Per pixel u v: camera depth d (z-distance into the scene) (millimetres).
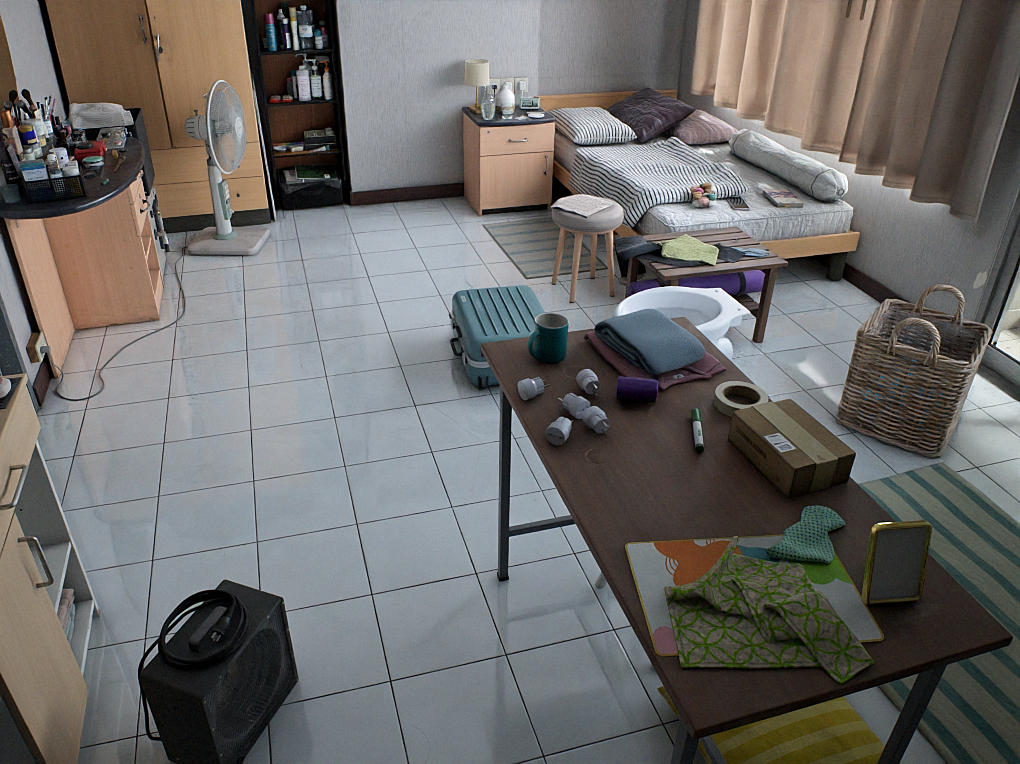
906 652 1178
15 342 2832
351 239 4432
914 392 2738
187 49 4029
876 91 3425
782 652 1172
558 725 1895
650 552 1352
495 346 1944
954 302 3425
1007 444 2877
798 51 3965
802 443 1503
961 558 2373
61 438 2833
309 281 3965
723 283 3457
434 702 1944
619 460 1569
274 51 4426
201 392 3102
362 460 2755
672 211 3729
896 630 1213
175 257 4201
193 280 3963
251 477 2667
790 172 4014
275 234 4484
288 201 4751
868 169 3591
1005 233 3131
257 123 4749
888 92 3416
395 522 2492
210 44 4048
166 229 4469
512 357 1901
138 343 3421
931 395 2700
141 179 3601
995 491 2649
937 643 1192
